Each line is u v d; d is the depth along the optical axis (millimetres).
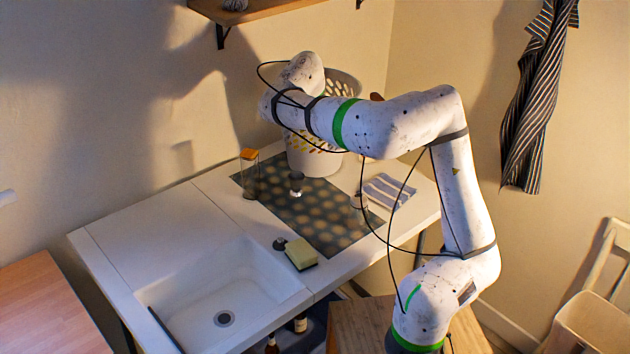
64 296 1364
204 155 1785
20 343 1244
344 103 1179
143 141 1592
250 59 1722
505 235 2104
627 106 1548
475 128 2013
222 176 1769
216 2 1454
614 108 1580
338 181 1768
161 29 1456
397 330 1253
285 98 1365
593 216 1773
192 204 1648
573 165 1758
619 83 1540
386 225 1599
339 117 1163
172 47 1507
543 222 1940
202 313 1459
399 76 2210
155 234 1535
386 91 2303
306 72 1443
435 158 1229
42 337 1260
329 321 1458
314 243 1525
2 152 1317
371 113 1099
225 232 1552
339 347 1330
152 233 1538
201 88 1644
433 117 1135
